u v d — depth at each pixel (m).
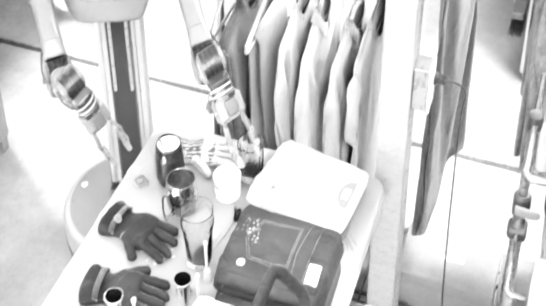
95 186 3.449
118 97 3.244
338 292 2.370
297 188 2.553
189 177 2.593
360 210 2.585
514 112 4.168
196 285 2.284
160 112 4.216
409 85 2.502
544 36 2.430
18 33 4.700
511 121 4.123
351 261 2.447
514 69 4.402
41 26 2.770
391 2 2.400
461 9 2.714
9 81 4.407
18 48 4.604
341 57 2.789
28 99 4.304
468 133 4.068
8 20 4.788
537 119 2.142
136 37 3.130
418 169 3.904
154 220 2.520
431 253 3.264
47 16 2.772
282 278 1.955
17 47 4.611
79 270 2.443
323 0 2.910
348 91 2.766
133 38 3.126
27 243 3.637
